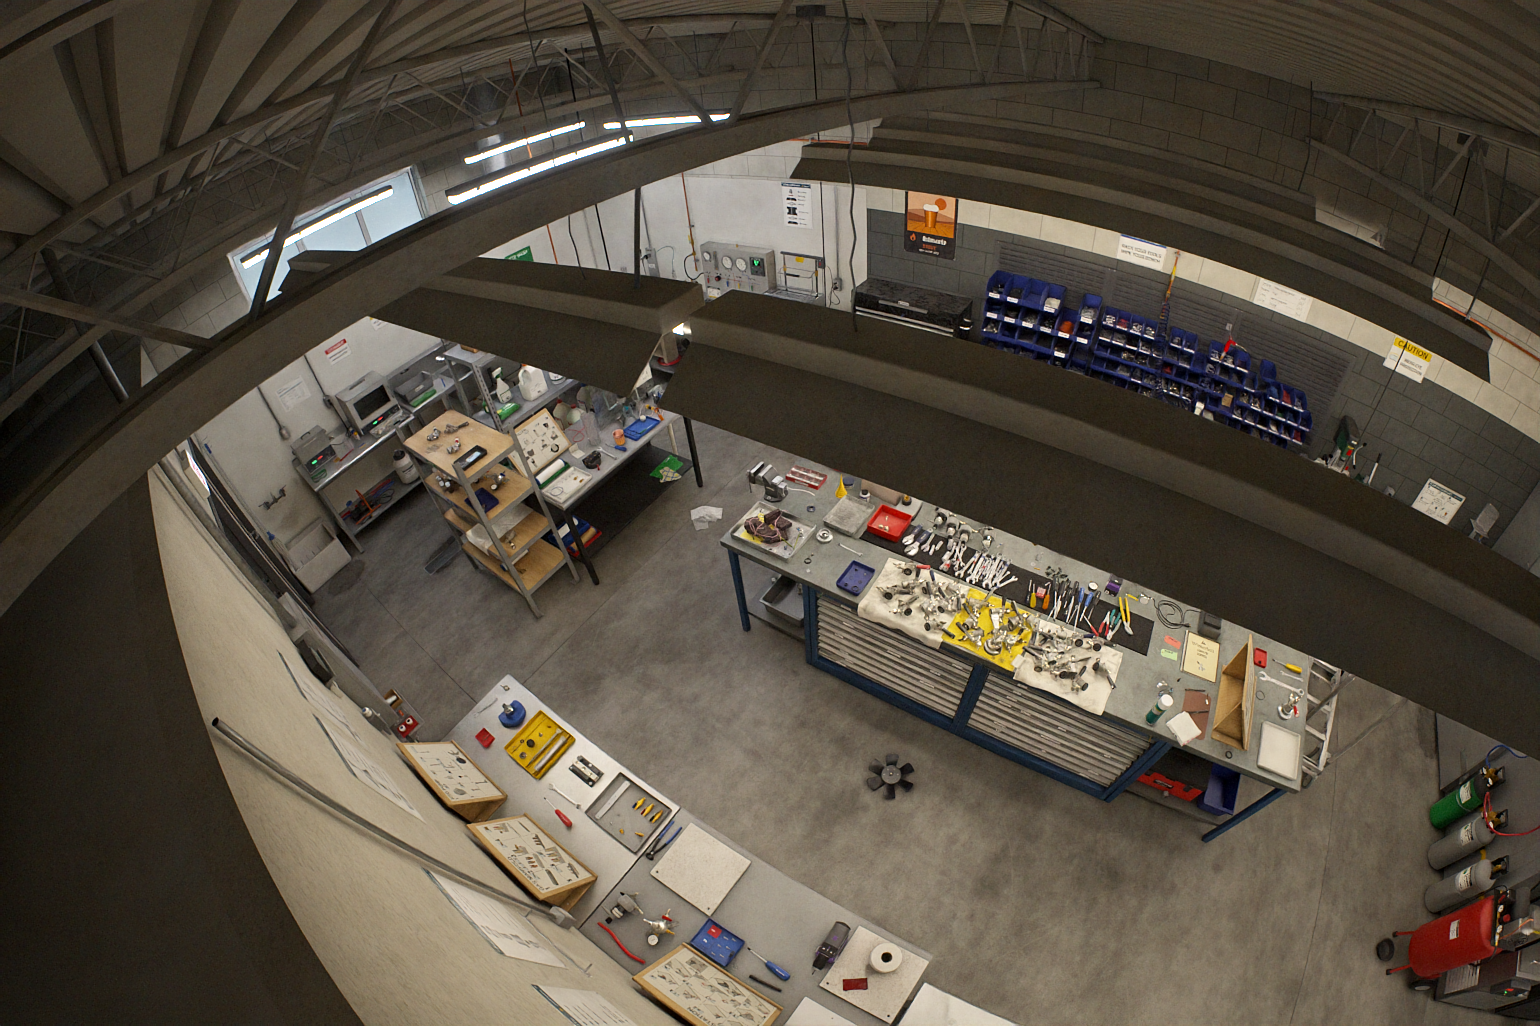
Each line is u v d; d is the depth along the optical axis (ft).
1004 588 9.759
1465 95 1.489
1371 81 2.917
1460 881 4.826
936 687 10.327
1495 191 4.573
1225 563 1.703
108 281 8.082
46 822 1.469
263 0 1.093
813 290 16.843
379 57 3.589
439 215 1.438
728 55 13.516
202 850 1.625
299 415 14.495
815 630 11.427
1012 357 2.266
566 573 14.930
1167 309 11.019
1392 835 6.954
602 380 3.016
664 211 18.660
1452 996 3.517
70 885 1.265
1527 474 6.519
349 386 15.449
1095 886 8.287
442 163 15.193
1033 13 5.031
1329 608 1.490
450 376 18.379
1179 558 1.778
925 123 9.268
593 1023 3.083
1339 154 5.426
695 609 13.807
